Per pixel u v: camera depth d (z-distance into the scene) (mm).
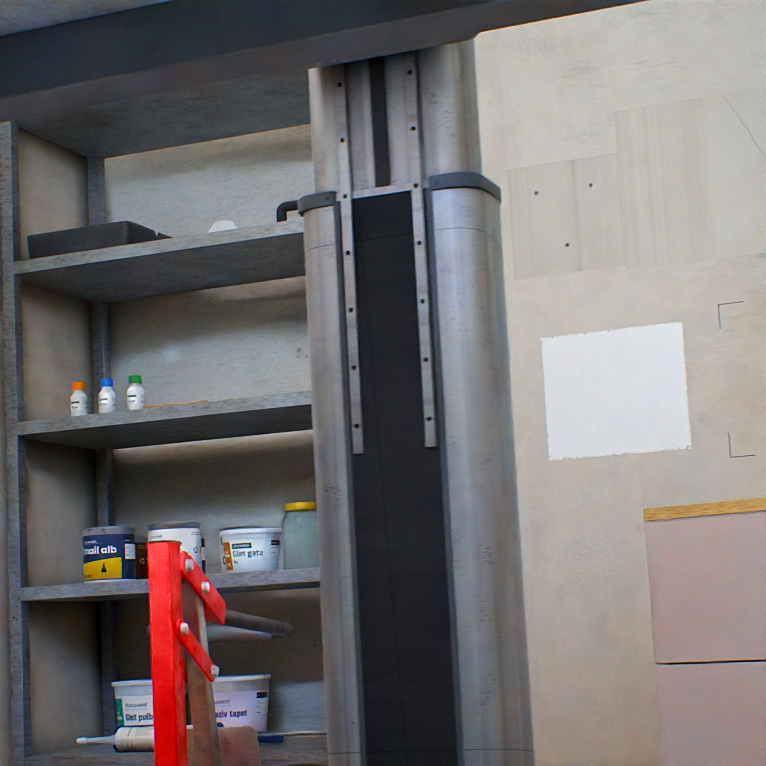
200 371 4036
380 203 1768
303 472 3909
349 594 1731
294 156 4009
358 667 1717
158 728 2464
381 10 1103
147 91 1208
